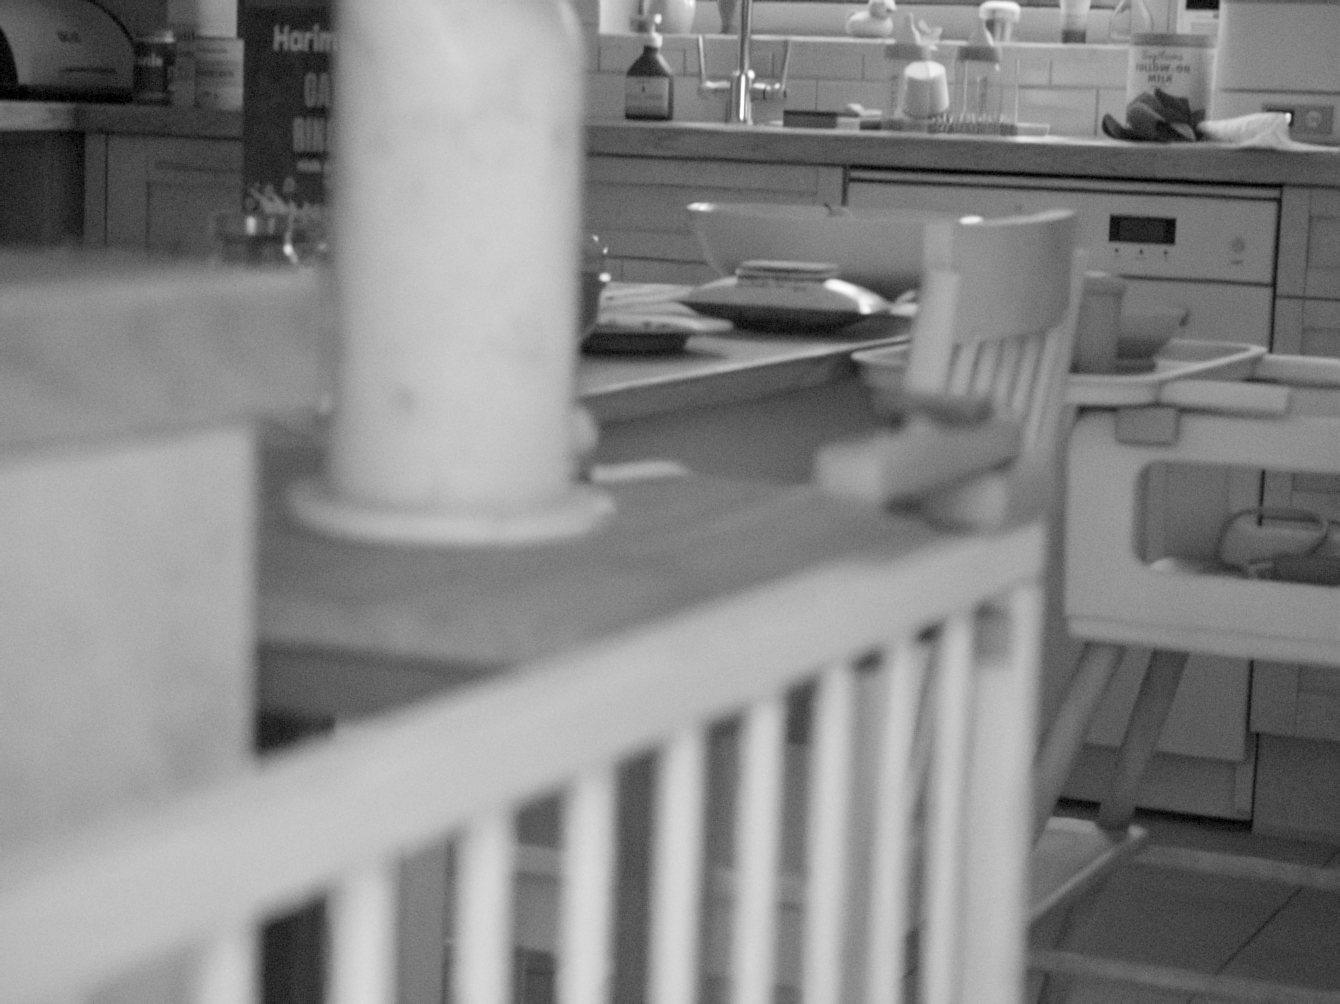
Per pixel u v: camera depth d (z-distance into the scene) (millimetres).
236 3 4756
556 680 789
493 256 1120
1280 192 3916
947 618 1092
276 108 2492
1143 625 2460
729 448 2435
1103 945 3504
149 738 783
